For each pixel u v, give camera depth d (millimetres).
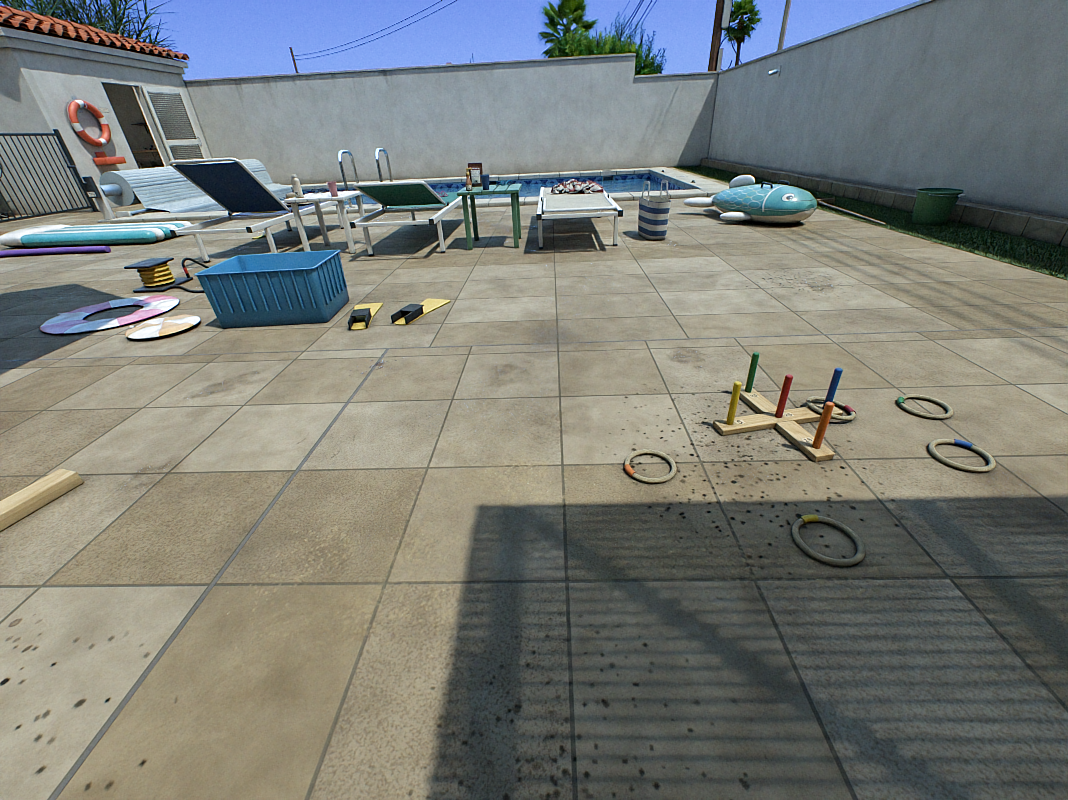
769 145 7590
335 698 801
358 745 737
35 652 901
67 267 4037
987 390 1581
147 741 755
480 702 784
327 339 2271
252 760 725
